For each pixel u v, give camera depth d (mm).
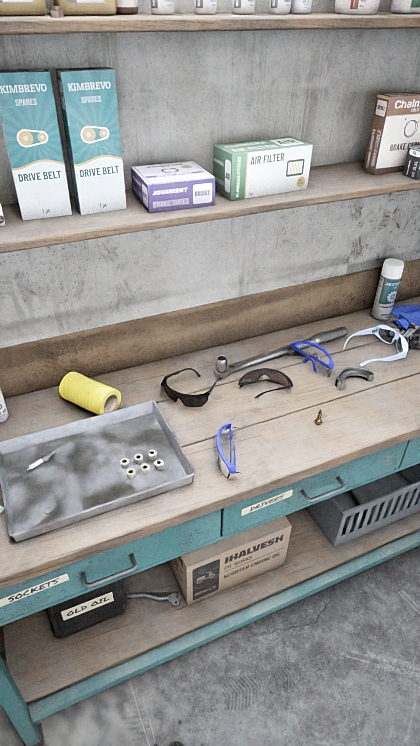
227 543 1535
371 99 1333
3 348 1300
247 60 1147
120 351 1457
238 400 1374
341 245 1578
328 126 1326
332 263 1605
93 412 1295
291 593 1662
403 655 1664
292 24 952
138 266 1327
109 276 1309
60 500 1098
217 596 1631
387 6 1210
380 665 1639
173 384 1427
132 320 1415
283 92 1224
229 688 1580
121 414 1293
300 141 1174
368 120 1365
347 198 1212
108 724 1499
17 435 1258
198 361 1516
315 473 1213
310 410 1345
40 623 1555
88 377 1462
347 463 1290
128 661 1489
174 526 1131
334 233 1539
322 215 1482
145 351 1495
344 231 1551
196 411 1337
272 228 1435
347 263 1632
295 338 1622
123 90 1077
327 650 1674
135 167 1130
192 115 1166
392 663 1644
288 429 1286
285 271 1544
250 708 1537
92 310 1344
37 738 1438
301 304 1650
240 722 1507
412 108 1241
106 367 1469
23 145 952
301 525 1850
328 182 1256
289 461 1199
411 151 1269
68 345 1375
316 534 1820
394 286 1637
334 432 1279
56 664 1462
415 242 1707
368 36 1233
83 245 1233
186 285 1423
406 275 1783
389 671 1625
